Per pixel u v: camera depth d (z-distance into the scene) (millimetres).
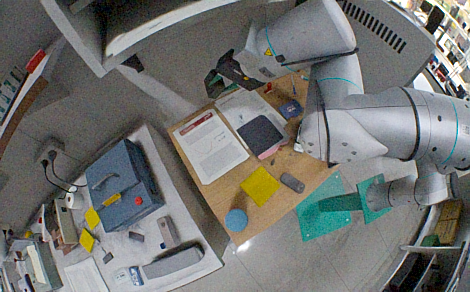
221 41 539
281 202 598
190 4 154
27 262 261
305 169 637
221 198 622
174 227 443
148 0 195
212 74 433
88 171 417
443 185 210
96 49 126
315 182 613
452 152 72
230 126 736
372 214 580
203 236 431
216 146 699
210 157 683
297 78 821
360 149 161
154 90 553
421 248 606
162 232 402
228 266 1112
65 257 383
